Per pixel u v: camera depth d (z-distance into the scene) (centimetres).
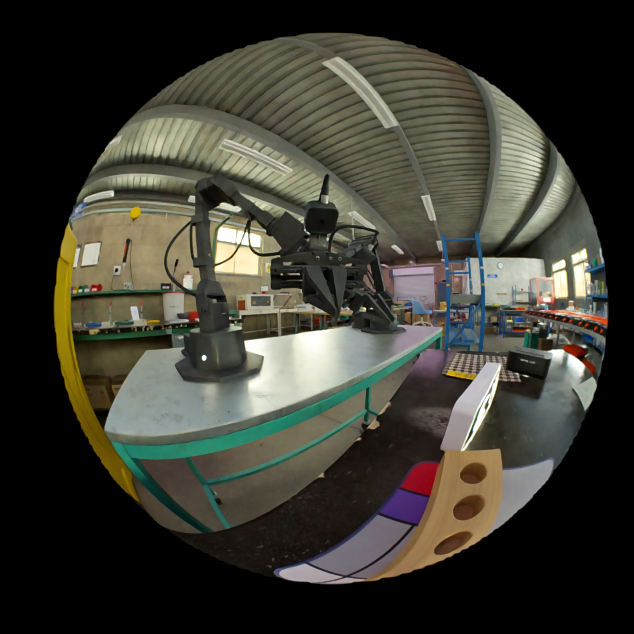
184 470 49.7
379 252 965.4
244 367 32.8
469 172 238.1
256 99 109.0
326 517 7.3
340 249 877.8
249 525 5.0
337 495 9.9
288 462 82.6
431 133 170.4
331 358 43.3
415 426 19.2
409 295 1117.2
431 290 1029.9
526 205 238.7
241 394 23.4
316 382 29.5
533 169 97.4
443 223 533.0
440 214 474.3
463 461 8.5
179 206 99.6
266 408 20.5
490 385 13.9
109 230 61.2
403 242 767.5
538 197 163.6
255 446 93.3
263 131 177.2
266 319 530.5
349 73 55.1
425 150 218.7
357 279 30.2
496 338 338.8
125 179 110.9
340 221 594.2
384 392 176.7
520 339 284.2
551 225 225.9
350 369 35.5
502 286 524.0
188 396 19.6
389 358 41.3
